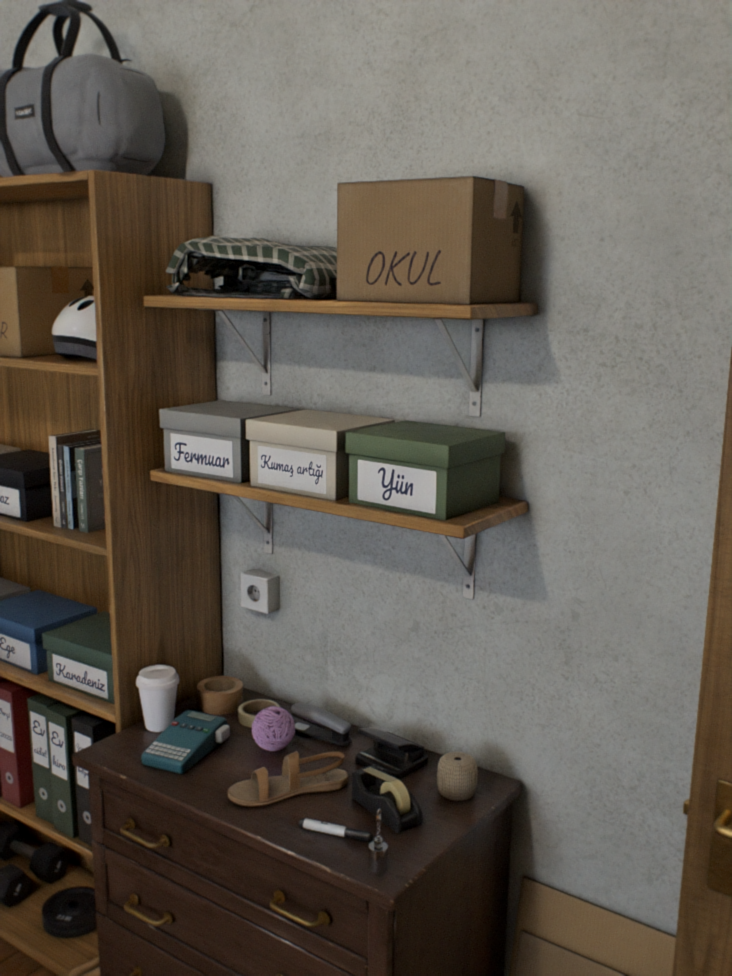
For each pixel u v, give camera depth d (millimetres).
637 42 1541
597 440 1698
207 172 2118
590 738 1808
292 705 2099
